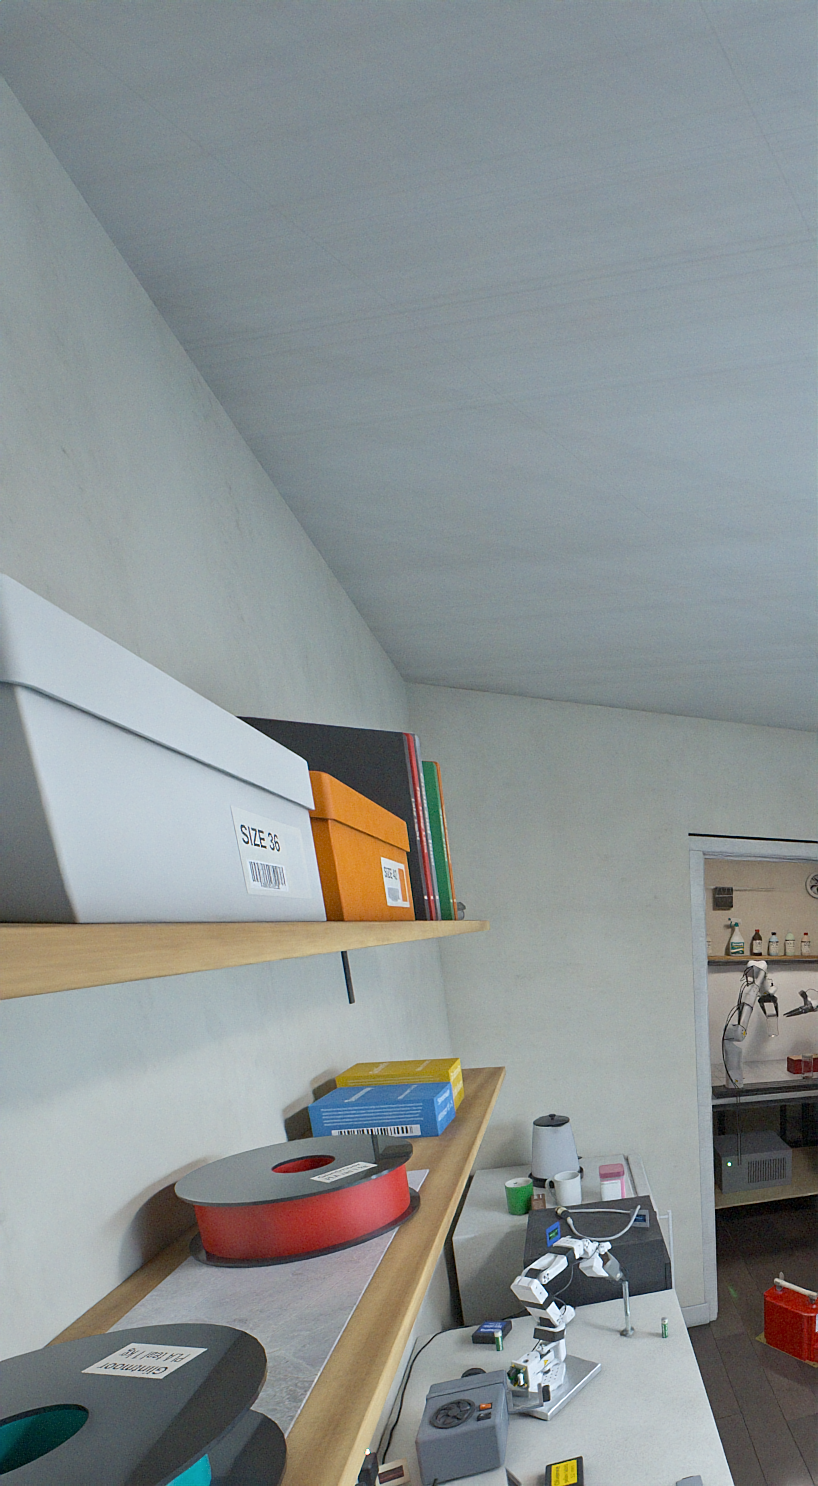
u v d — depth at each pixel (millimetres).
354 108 574
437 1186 793
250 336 802
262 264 713
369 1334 510
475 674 1904
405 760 846
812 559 1279
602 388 874
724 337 795
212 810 355
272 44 533
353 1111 934
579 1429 1243
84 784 259
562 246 690
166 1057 670
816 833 2533
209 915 343
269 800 427
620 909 2340
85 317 638
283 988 958
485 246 691
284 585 1087
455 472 1042
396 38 528
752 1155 3655
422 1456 1090
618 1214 1841
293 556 1139
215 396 895
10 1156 478
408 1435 1224
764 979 3835
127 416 692
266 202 651
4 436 526
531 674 1899
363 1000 1325
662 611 1502
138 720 290
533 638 1655
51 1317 502
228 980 804
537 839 2195
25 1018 501
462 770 2074
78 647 256
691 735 2292
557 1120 2199
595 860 2274
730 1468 2097
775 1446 2187
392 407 911
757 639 1645
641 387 871
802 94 561
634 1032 2459
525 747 2121
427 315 771
